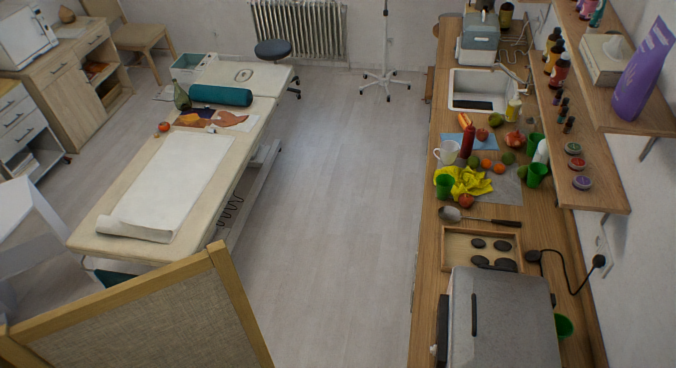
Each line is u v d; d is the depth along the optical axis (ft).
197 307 2.995
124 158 12.041
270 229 9.925
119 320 2.722
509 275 4.584
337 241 9.576
